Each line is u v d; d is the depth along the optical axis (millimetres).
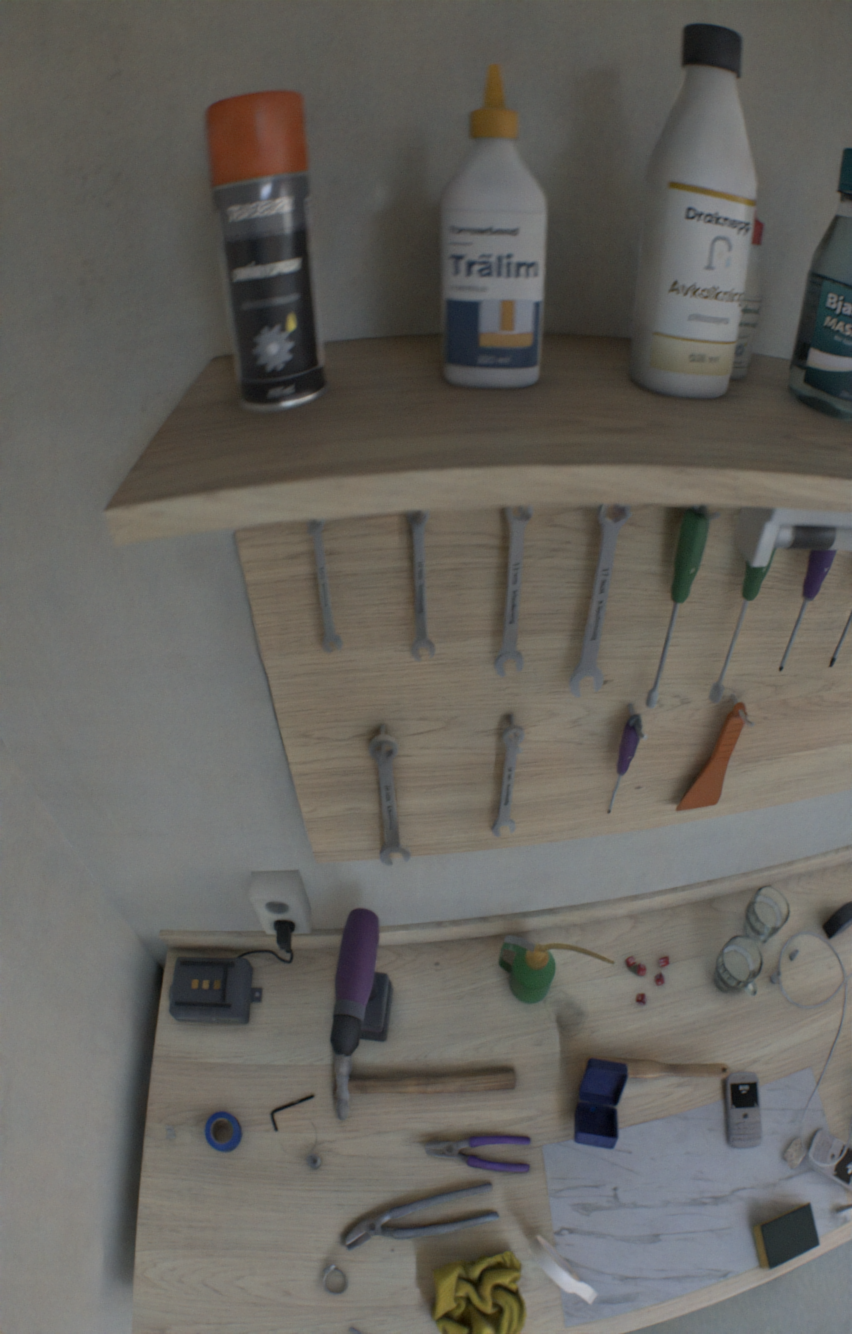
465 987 992
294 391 321
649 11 273
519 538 501
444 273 303
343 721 656
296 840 844
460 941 1053
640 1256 654
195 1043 914
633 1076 832
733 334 314
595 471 266
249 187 245
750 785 810
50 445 454
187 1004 917
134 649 608
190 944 1023
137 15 252
